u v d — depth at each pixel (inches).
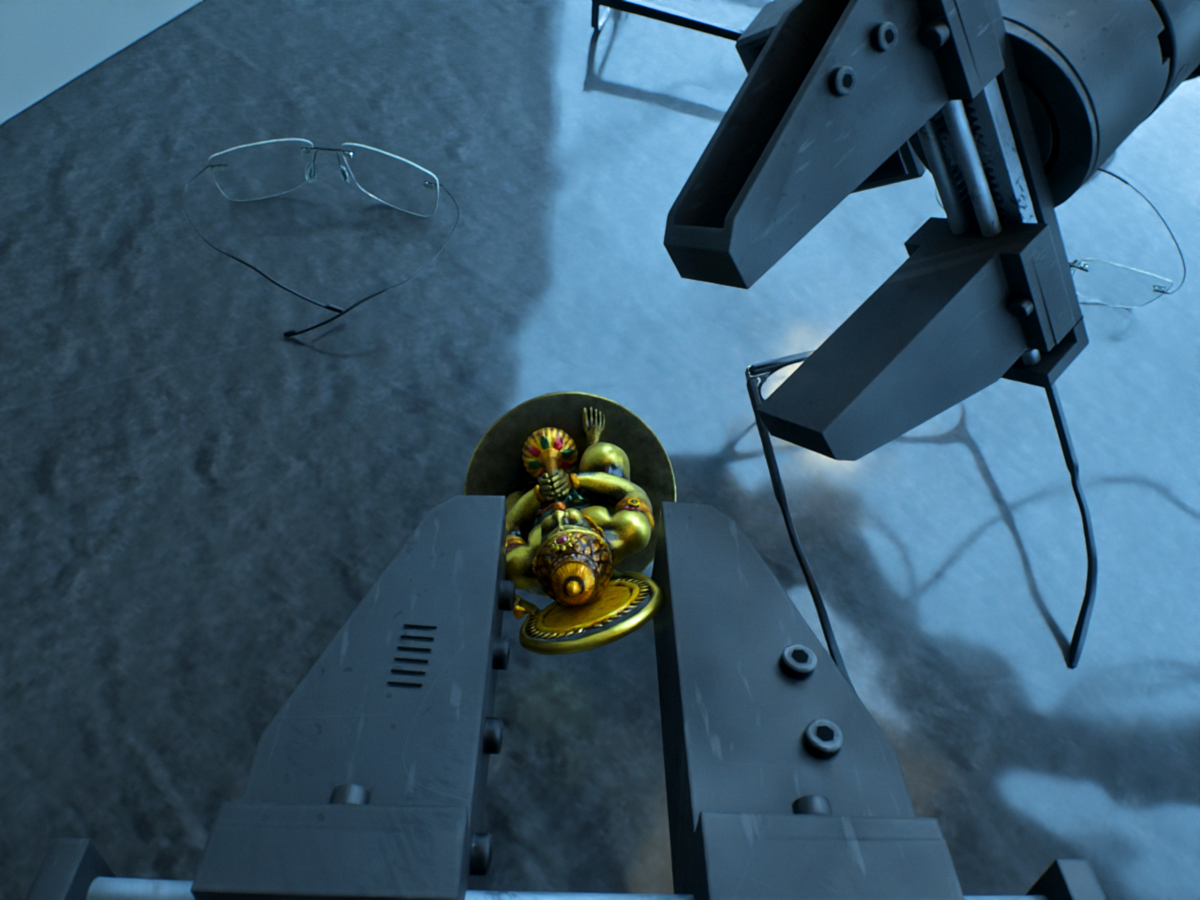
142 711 12.71
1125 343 17.84
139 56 20.11
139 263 16.96
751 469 15.61
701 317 17.31
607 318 17.12
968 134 8.34
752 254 7.18
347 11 21.51
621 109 20.34
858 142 7.42
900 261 18.52
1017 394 16.94
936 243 9.41
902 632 14.24
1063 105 8.03
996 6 7.78
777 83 7.87
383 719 5.31
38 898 4.33
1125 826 12.90
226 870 4.28
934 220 9.76
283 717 5.29
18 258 16.81
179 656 13.16
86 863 4.56
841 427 8.27
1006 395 16.91
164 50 20.28
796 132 7.07
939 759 13.23
